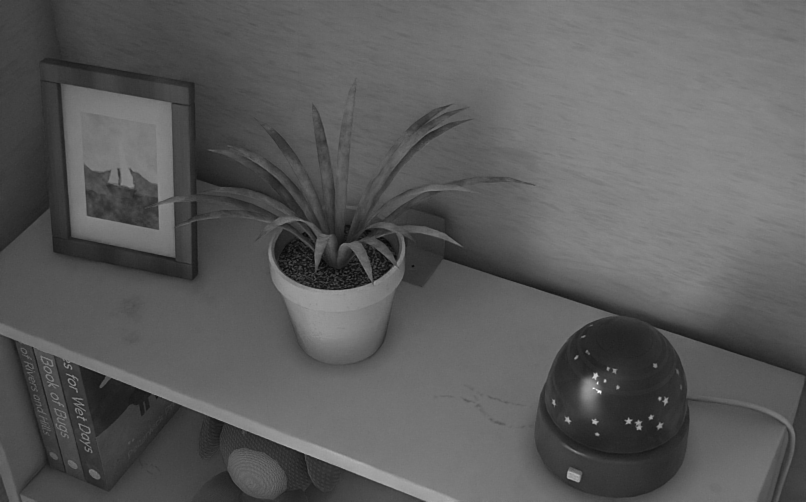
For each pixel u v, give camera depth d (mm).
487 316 1264
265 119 1348
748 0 1027
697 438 1150
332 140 1323
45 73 1237
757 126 1092
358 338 1191
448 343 1238
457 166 1268
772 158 1104
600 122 1161
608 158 1181
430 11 1172
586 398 1049
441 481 1116
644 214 1200
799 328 1198
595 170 1195
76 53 1417
